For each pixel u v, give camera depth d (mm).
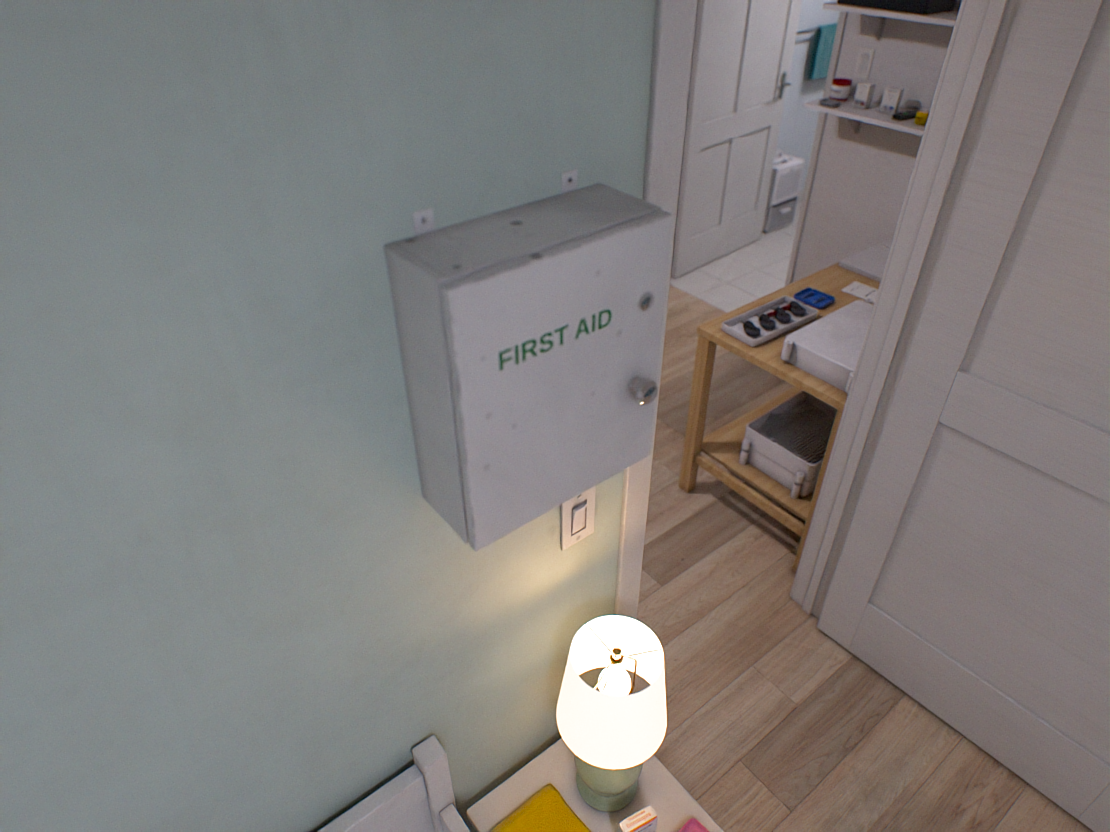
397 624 1069
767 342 2472
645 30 839
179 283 651
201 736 930
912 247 1726
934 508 1918
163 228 622
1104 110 1318
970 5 1445
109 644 782
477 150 776
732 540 2770
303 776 1101
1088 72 1315
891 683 2280
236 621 876
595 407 904
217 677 900
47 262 581
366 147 699
